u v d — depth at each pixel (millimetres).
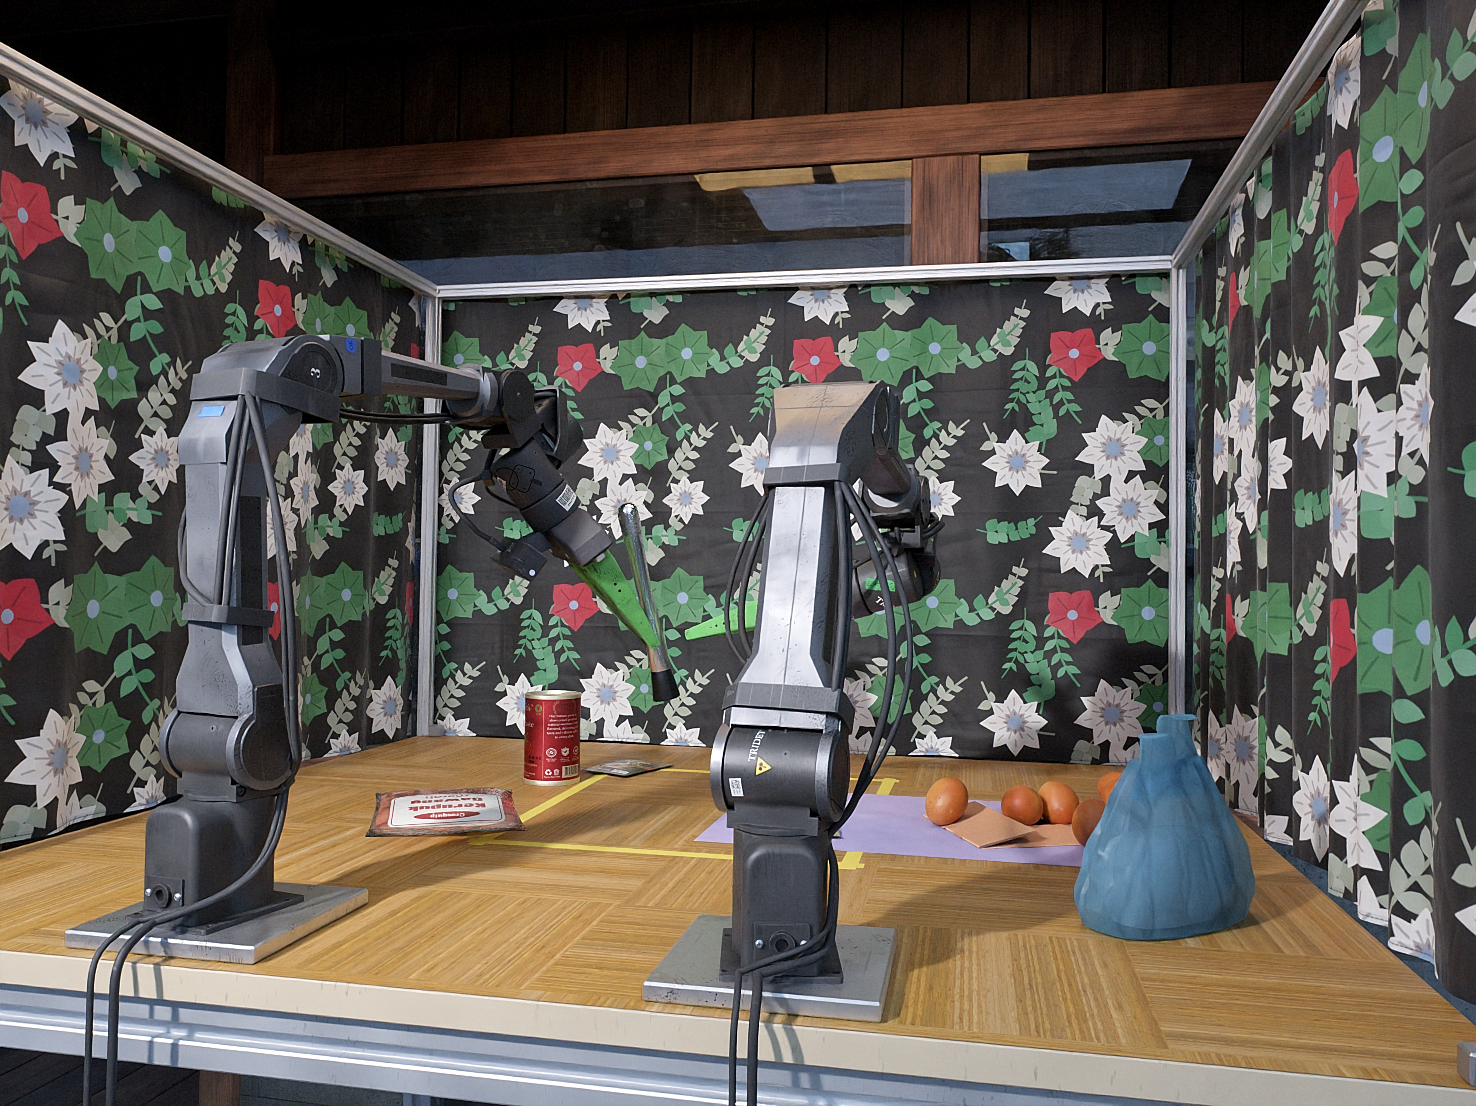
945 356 1720
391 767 1529
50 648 1115
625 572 1811
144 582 1244
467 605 1848
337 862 1023
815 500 789
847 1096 678
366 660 1695
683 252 2009
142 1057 762
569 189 1888
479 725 1846
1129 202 1961
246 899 817
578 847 1091
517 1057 709
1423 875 800
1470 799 718
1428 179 786
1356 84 961
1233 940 835
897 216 2047
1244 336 1321
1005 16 1777
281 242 1479
